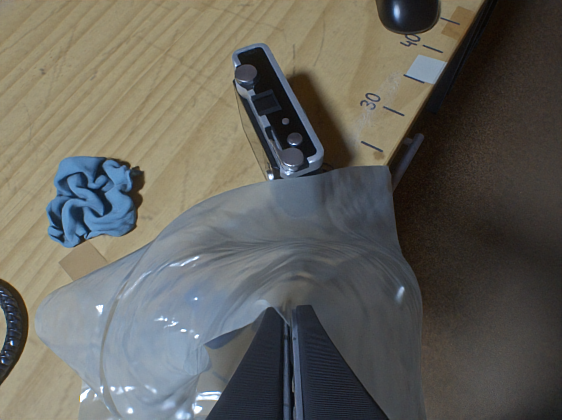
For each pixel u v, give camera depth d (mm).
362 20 457
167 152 393
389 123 393
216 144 394
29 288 340
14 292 340
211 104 416
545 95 1444
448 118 1425
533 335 1098
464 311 1136
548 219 1240
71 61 455
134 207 365
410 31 434
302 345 82
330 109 405
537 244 1208
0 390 306
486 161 1341
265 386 72
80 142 404
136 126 409
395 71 421
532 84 1469
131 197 373
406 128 391
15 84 444
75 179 356
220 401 70
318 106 407
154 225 359
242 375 75
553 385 1043
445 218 1261
